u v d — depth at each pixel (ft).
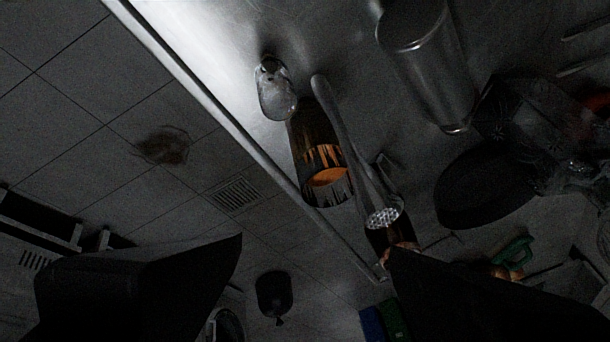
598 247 1.864
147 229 6.228
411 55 1.014
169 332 0.322
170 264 0.310
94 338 0.265
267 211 6.619
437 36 0.969
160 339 0.307
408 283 0.424
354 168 0.947
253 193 6.129
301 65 1.299
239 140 1.468
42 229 5.633
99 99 4.202
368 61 1.351
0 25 3.392
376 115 1.570
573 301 0.262
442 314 0.340
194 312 0.370
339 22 1.207
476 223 2.332
